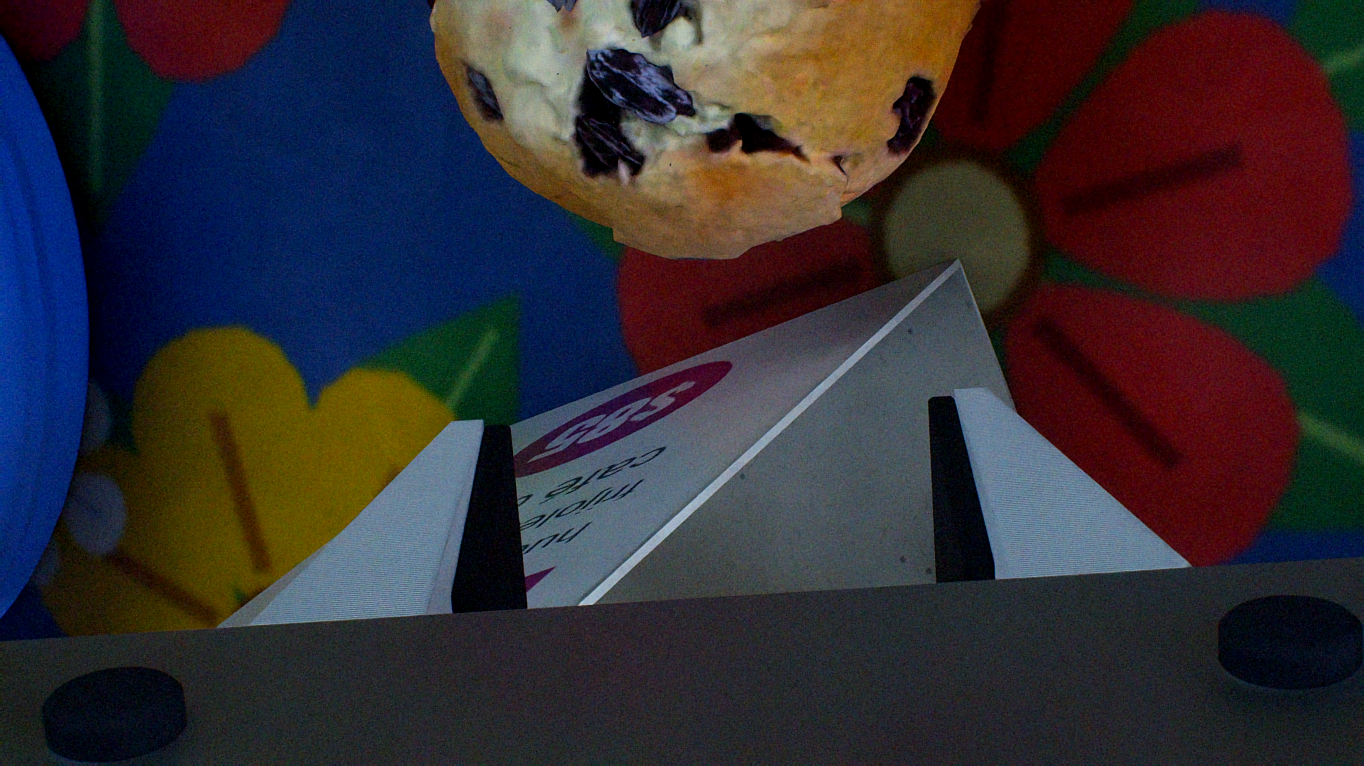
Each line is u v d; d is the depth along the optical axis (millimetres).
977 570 191
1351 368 428
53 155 543
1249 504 439
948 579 209
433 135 504
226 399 539
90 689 127
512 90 403
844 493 474
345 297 520
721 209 401
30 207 532
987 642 129
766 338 467
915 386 464
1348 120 421
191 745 125
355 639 134
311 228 522
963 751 119
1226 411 439
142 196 540
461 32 408
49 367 537
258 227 528
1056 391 453
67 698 126
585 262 493
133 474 554
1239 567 135
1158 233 439
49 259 538
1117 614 131
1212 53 430
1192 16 431
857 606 134
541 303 499
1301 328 431
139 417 550
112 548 560
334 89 513
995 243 453
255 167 526
